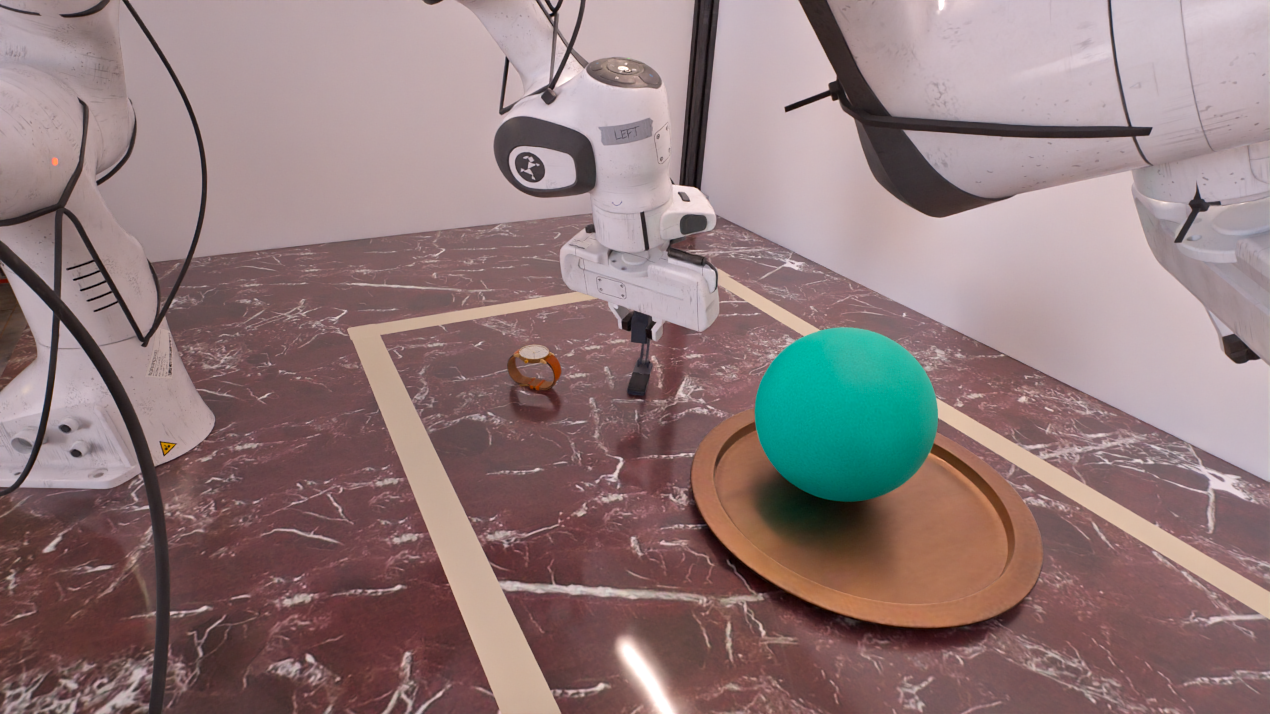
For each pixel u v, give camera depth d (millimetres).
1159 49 229
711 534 663
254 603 567
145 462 275
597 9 1378
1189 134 244
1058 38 248
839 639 561
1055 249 936
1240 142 246
